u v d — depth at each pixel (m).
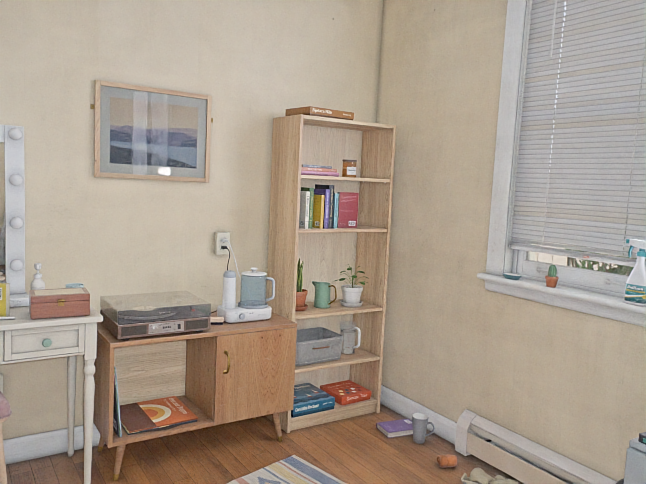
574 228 2.500
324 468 2.734
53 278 2.691
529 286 2.595
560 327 2.537
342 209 3.202
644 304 2.194
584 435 2.455
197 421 2.738
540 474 2.562
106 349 2.493
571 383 2.499
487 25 2.849
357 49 3.449
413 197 3.309
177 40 2.875
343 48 3.395
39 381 2.709
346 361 3.267
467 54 2.957
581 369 2.459
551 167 2.589
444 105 3.095
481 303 2.903
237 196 3.137
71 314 2.322
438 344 3.161
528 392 2.681
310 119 2.975
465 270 2.988
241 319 2.864
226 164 3.083
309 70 3.290
